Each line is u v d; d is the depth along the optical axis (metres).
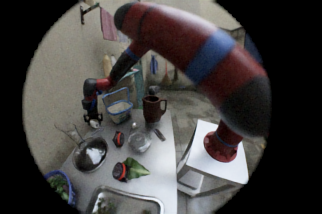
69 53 0.331
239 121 0.084
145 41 0.138
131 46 0.317
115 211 0.145
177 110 1.985
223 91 0.086
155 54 2.662
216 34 0.065
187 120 1.627
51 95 0.270
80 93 0.465
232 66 0.065
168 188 0.222
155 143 0.417
